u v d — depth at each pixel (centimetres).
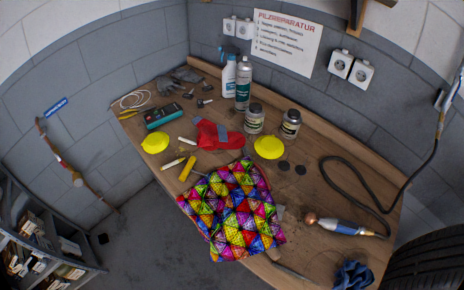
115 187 112.6
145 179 136.1
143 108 76.0
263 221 43.8
